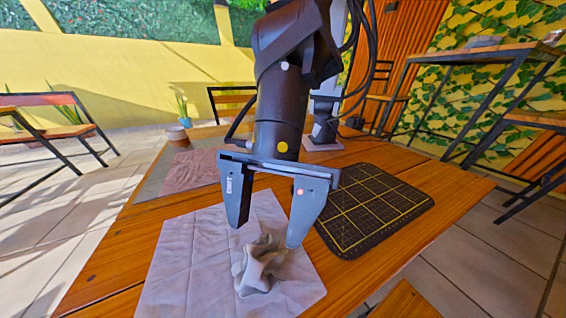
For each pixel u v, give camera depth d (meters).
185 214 0.249
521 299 0.678
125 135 2.516
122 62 2.444
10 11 1.855
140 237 0.214
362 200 0.277
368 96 1.738
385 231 0.221
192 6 2.490
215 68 3.031
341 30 0.302
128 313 0.146
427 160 0.419
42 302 0.663
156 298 0.155
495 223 1.023
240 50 3.059
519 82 1.263
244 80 3.380
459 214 0.252
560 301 0.672
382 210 0.256
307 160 0.412
